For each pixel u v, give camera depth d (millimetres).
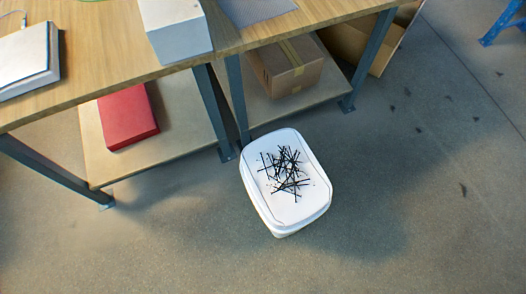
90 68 716
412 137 1601
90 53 739
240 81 992
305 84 1404
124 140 1184
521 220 1410
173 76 1414
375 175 1478
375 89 1739
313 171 1020
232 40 794
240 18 836
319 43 1591
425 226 1370
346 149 1535
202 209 1332
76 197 1300
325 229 1333
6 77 631
